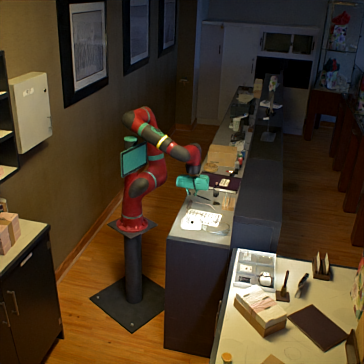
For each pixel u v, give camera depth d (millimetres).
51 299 2347
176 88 6140
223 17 6503
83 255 3411
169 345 2529
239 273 1861
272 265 1905
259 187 2287
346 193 4182
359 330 1397
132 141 2352
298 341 1513
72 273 3194
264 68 6164
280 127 3269
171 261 2224
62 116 2840
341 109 5260
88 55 3030
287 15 6252
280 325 1549
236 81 6299
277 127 3272
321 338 1514
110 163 3894
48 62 2551
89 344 2563
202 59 6278
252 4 6308
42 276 2206
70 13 2666
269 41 6638
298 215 4136
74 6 2703
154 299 2948
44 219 2792
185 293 2302
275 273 1845
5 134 1922
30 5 2262
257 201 2138
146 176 2450
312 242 3699
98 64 3229
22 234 2096
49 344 2390
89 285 3075
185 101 6196
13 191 2381
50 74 2598
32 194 2595
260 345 1493
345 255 3528
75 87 2904
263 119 3444
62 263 3146
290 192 4597
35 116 2325
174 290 2312
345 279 1852
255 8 6323
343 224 4001
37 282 2159
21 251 1963
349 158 4415
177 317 2402
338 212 4216
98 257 3395
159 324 2745
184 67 5968
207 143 5919
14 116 2157
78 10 2766
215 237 2209
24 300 2047
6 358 1937
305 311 1644
